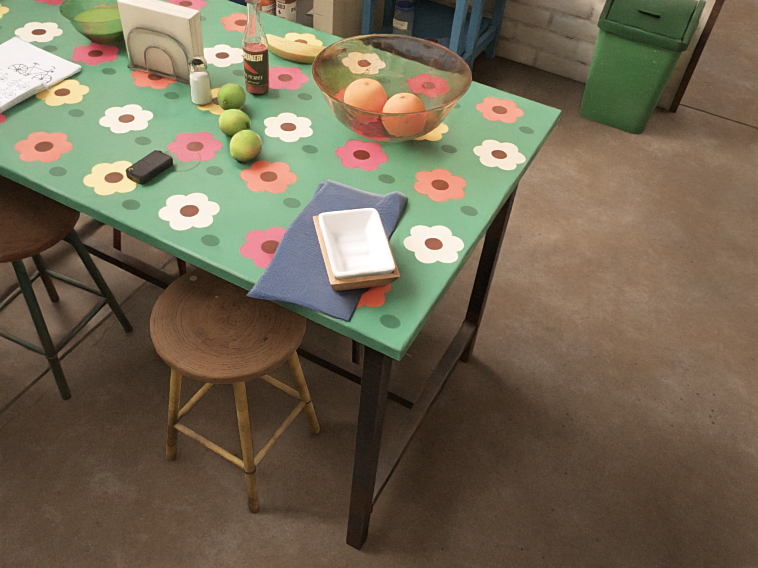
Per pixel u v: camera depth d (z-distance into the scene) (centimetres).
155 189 110.3
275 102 130.0
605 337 195.9
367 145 122.7
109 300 174.0
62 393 167.4
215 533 149.2
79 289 194.2
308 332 189.4
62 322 185.7
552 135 264.7
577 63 289.8
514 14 289.4
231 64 138.4
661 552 153.5
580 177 247.4
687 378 187.9
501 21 291.6
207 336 127.5
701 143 268.3
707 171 255.7
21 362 175.9
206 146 119.1
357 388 177.8
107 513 150.5
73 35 141.8
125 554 144.8
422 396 158.6
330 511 154.5
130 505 152.1
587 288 208.9
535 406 178.0
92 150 116.0
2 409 166.4
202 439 148.3
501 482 162.4
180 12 124.6
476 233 108.5
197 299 133.5
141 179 109.9
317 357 164.6
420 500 157.9
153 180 111.8
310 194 112.2
